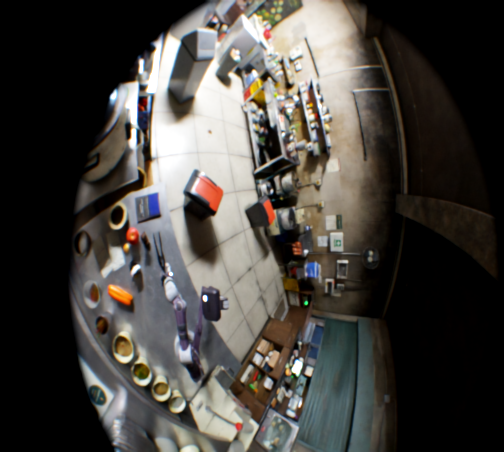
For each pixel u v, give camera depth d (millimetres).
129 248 180
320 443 950
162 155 507
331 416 1243
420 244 946
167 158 575
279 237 2745
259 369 1837
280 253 3086
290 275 3022
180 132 598
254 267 2186
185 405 359
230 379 714
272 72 920
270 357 2070
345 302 2802
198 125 773
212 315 310
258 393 1418
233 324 1722
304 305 3350
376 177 1356
